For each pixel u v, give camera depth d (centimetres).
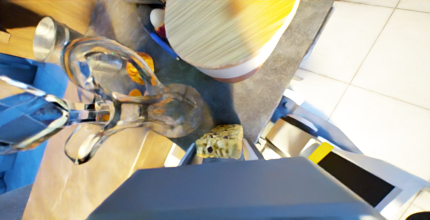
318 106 87.1
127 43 25.7
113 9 28.0
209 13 7.1
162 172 5.5
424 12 72.4
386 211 20.8
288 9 5.7
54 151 33.2
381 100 76.4
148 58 21.5
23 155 248.0
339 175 29.7
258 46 6.1
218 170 5.0
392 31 76.5
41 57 18.3
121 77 25.7
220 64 6.7
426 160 68.8
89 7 29.9
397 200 20.4
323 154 30.5
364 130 78.2
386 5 78.1
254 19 6.2
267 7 6.0
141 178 5.2
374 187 24.6
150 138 24.0
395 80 74.8
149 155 84.1
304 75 91.0
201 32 7.2
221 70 7.5
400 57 74.6
